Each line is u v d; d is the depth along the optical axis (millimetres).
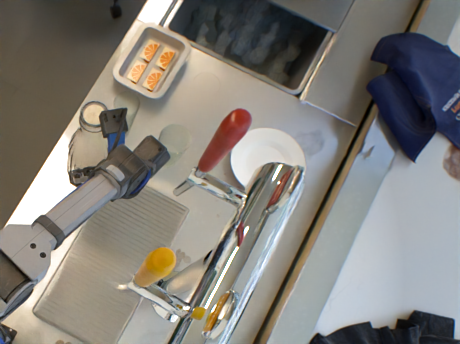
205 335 535
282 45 1405
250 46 1405
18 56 2111
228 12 1428
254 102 1046
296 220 988
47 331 939
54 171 1012
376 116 969
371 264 916
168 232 978
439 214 938
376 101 966
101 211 988
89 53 2114
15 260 541
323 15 1083
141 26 1054
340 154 1019
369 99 1048
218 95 1050
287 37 1401
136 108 1043
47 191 1002
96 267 963
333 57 1070
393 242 926
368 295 903
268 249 600
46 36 2133
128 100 1048
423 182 952
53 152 1021
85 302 927
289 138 1009
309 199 998
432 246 924
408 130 939
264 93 1051
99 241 974
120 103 1046
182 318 598
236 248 598
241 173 995
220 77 1060
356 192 934
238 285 584
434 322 890
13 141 2023
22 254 545
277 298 994
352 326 882
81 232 958
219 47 1404
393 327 890
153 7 1099
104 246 951
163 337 936
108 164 631
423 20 1018
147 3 1101
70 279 957
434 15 1021
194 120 1037
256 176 640
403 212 939
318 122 1036
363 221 921
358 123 1035
